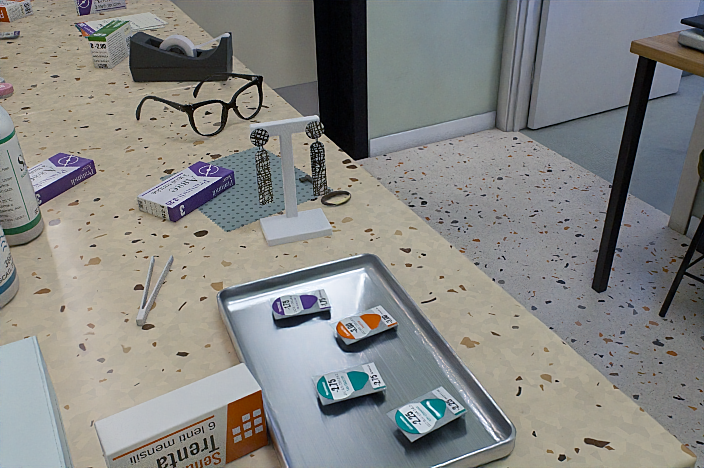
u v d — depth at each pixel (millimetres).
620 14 2967
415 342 550
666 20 3115
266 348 547
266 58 2638
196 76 1081
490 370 527
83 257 670
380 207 742
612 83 3143
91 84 1083
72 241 695
